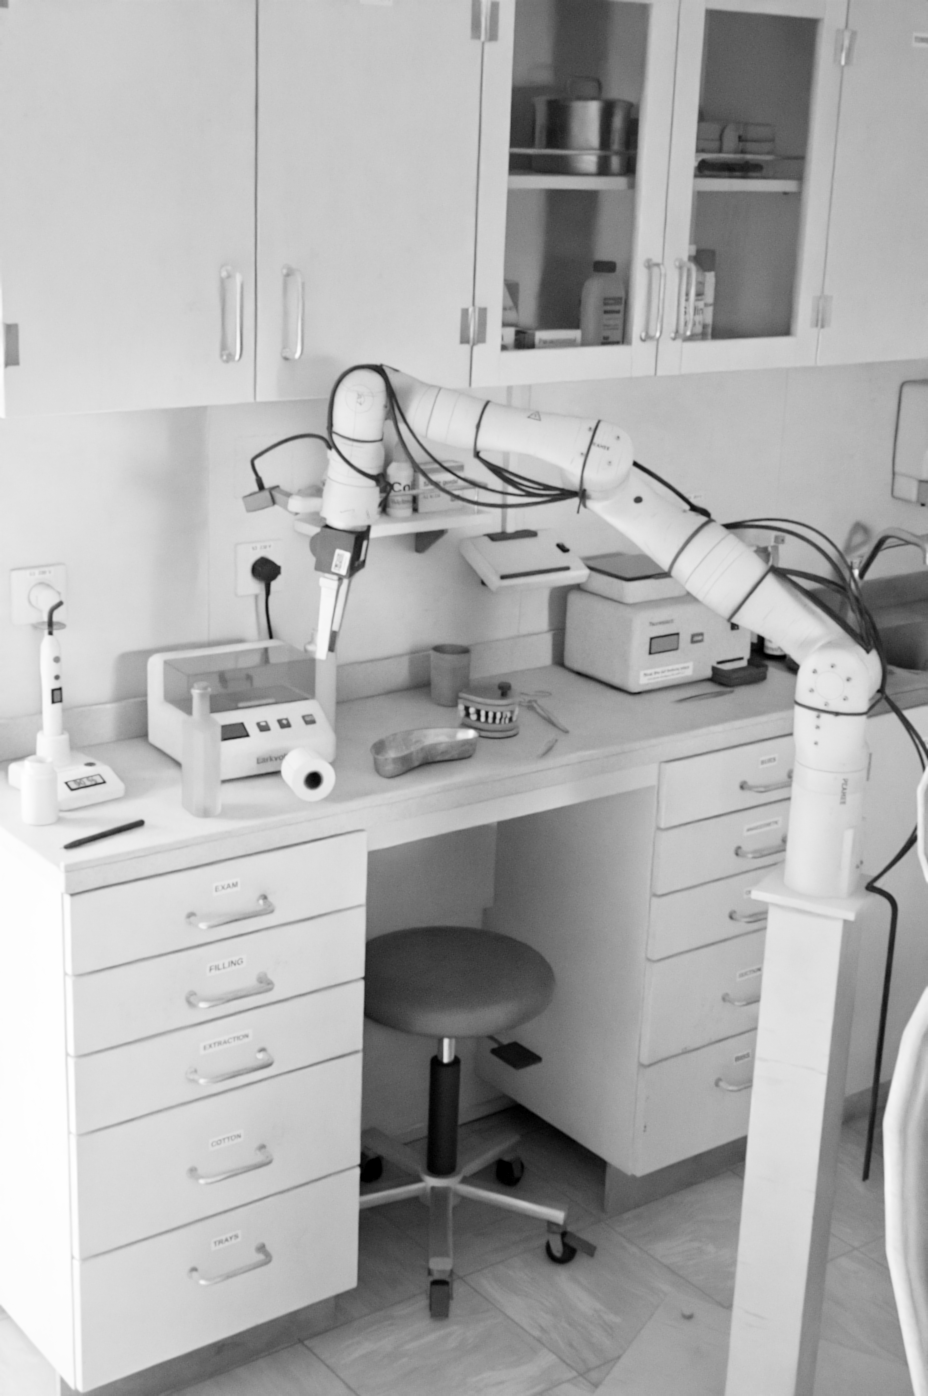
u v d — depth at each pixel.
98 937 2.481
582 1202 3.367
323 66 2.521
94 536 2.841
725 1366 2.918
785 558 3.754
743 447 3.606
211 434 2.916
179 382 2.512
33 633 2.822
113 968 2.512
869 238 3.219
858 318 3.253
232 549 2.990
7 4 2.249
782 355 3.167
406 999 2.973
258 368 2.578
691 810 3.098
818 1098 2.555
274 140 2.505
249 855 2.600
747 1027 3.326
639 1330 3.017
